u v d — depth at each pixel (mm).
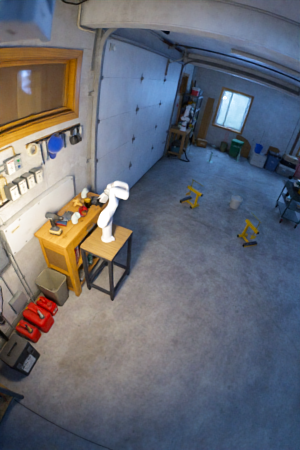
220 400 1783
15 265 1721
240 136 7482
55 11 921
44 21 311
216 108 7048
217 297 2797
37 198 1766
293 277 3379
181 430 1501
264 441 1449
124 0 1048
